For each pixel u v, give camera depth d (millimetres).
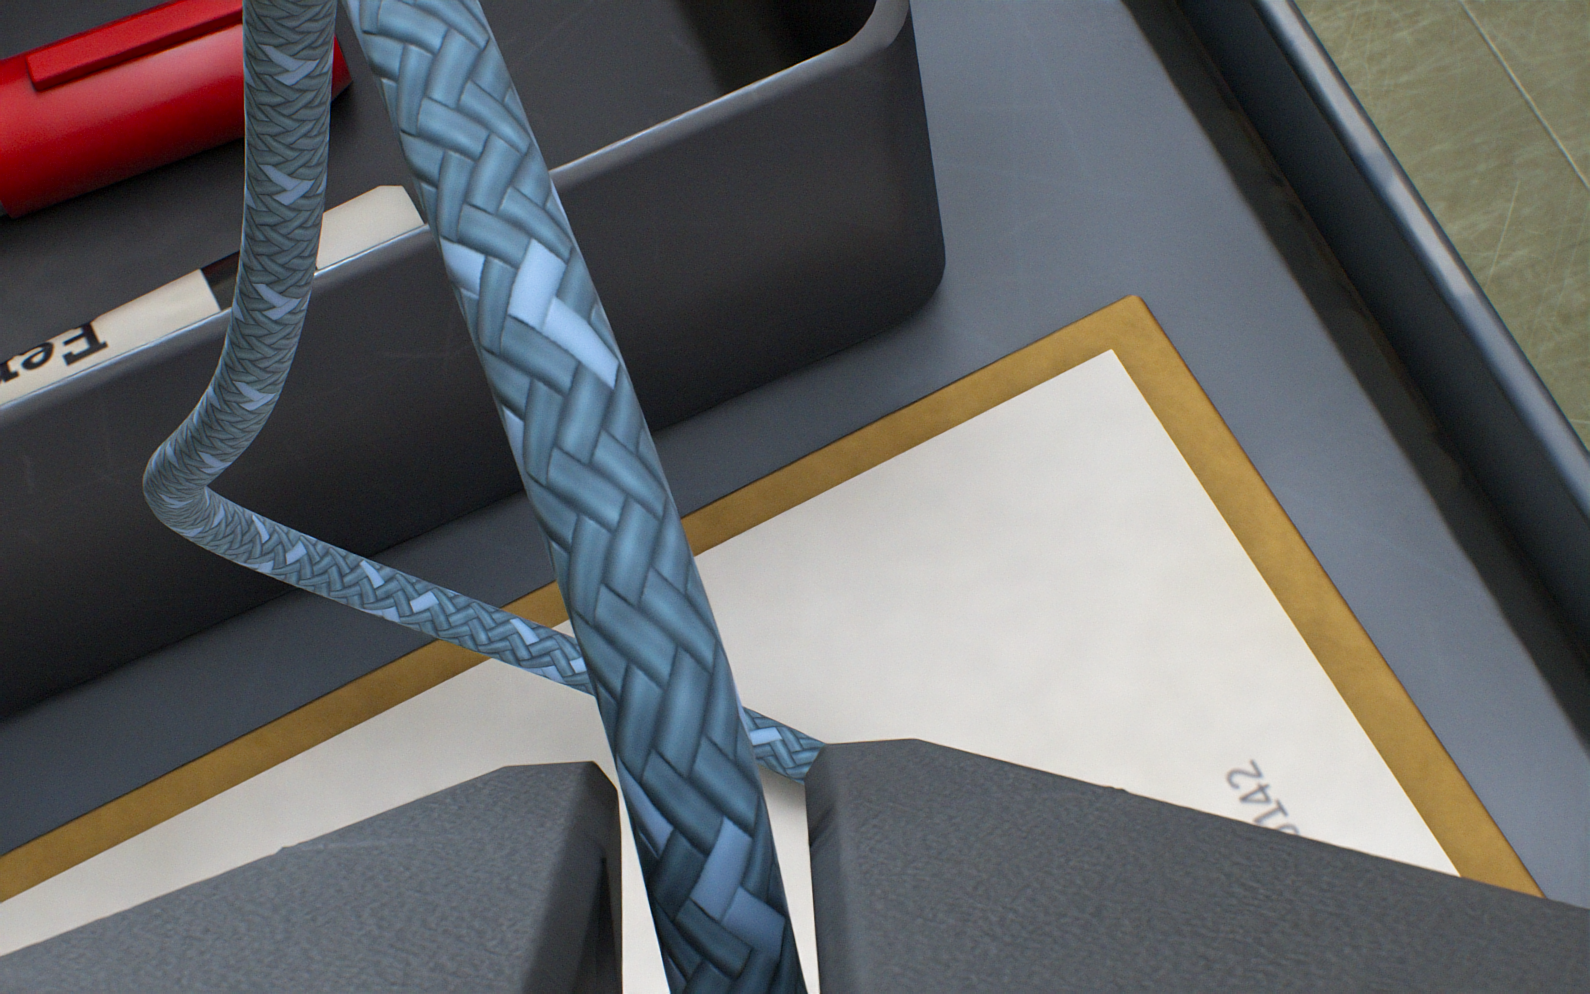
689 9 395
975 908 96
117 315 368
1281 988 84
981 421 363
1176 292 373
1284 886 96
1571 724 344
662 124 330
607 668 116
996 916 95
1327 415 364
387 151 391
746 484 368
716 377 365
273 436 342
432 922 99
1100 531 355
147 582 353
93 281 387
